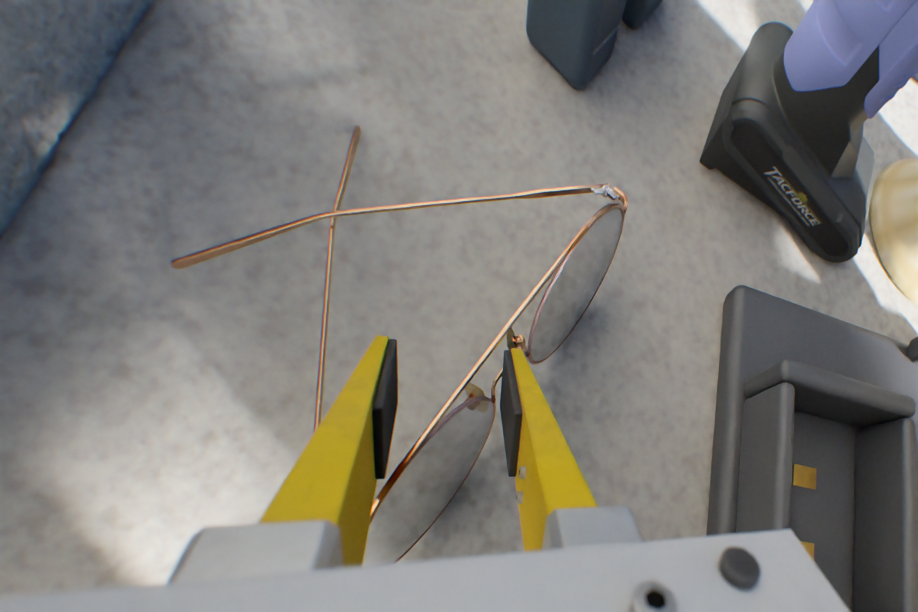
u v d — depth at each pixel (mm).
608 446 190
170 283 146
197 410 144
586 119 209
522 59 202
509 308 184
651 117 222
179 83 155
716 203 228
